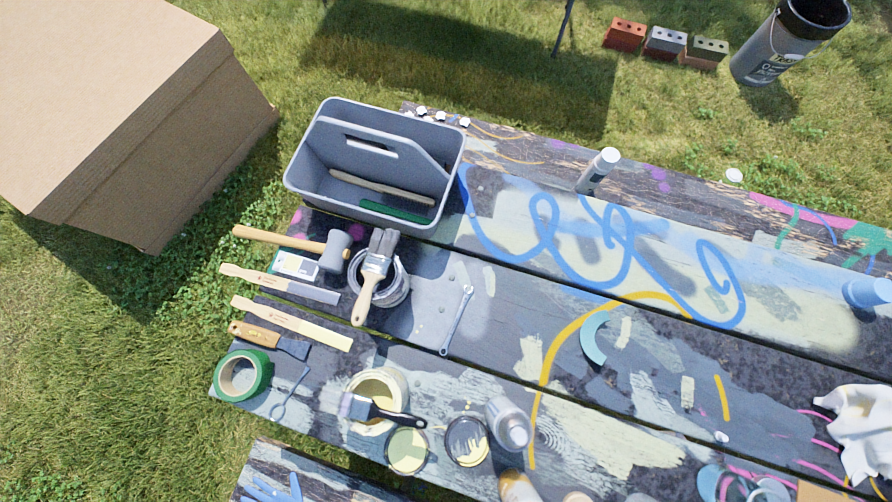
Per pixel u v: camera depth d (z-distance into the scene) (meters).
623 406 0.645
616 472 0.612
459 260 0.738
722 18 1.897
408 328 0.696
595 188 1.128
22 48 1.264
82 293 1.496
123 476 1.287
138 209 1.347
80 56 1.248
